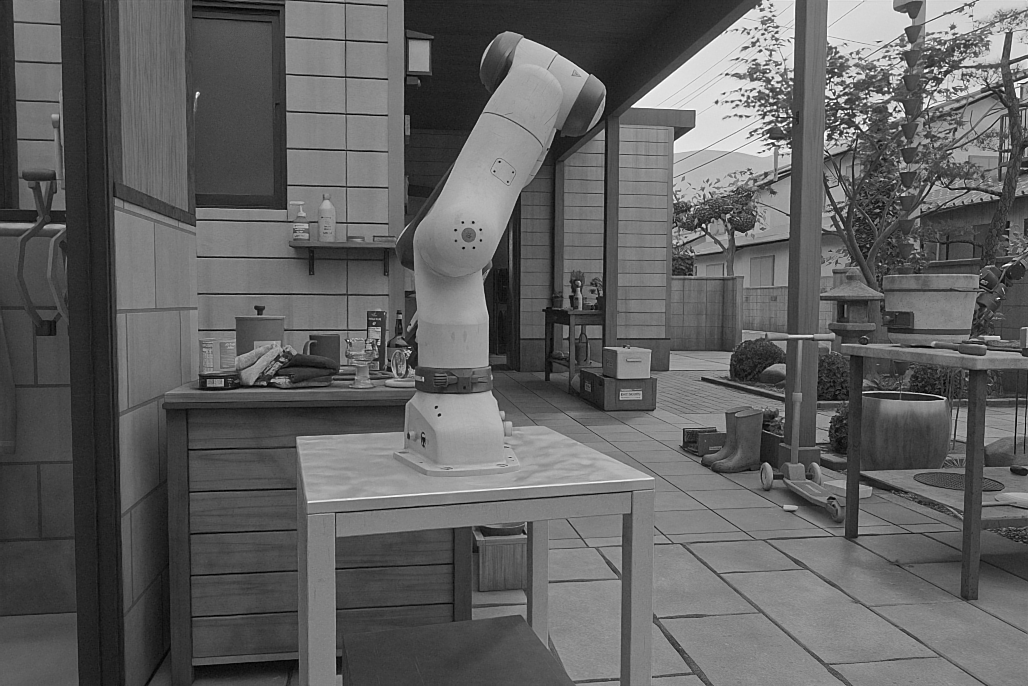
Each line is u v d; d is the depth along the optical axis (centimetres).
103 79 146.0
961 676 173.2
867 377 757.0
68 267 147.4
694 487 347.5
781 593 221.8
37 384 200.8
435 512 98.8
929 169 648.7
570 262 901.4
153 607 173.3
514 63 124.6
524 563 223.7
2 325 189.7
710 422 535.3
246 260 326.1
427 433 113.4
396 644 130.9
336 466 113.7
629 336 917.4
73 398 148.8
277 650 169.4
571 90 126.1
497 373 884.0
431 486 101.8
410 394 167.3
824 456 397.3
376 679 118.8
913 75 341.6
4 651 182.7
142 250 166.5
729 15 430.4
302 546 136.4
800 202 352.5
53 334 183.5
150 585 171.2
